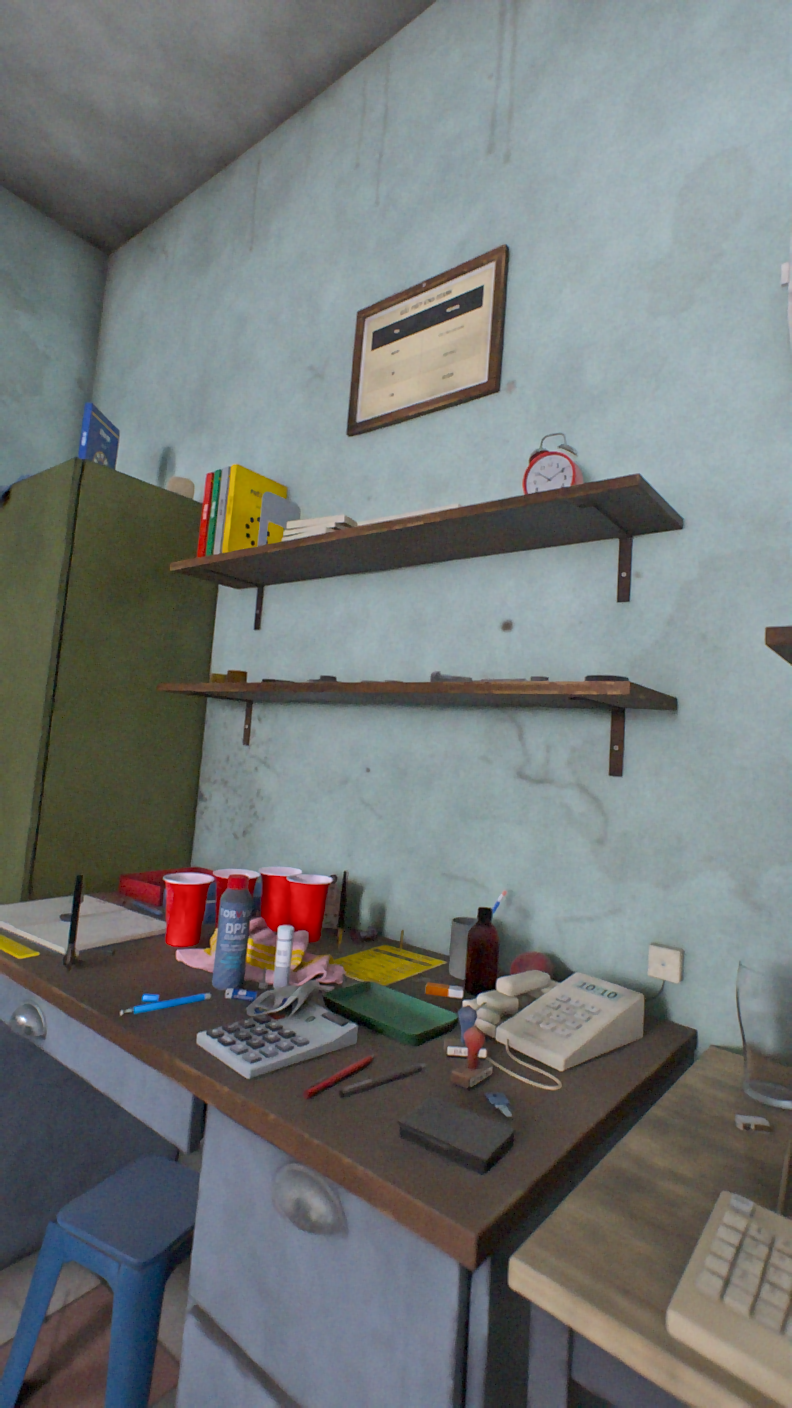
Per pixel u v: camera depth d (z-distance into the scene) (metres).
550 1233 0.587
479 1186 0.641
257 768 1.799
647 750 1.181
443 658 1.471
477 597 1.435
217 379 2.134
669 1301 0.527
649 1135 0.754
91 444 1.916
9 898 1.605
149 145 2.196
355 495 1.694
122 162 2.269
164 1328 1.358
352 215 1.829
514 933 1.293
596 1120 0.777
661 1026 1.077
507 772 1.343
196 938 1.311
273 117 2.063
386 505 1.626
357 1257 0.660
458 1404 0.593
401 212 1.714
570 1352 0.537
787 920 1.023
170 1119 0.856
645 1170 0.689
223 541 1.694
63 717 1.644
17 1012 1.091
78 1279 1.461
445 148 1.646
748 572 1.114
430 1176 0.650
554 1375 0.538
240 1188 0.767
